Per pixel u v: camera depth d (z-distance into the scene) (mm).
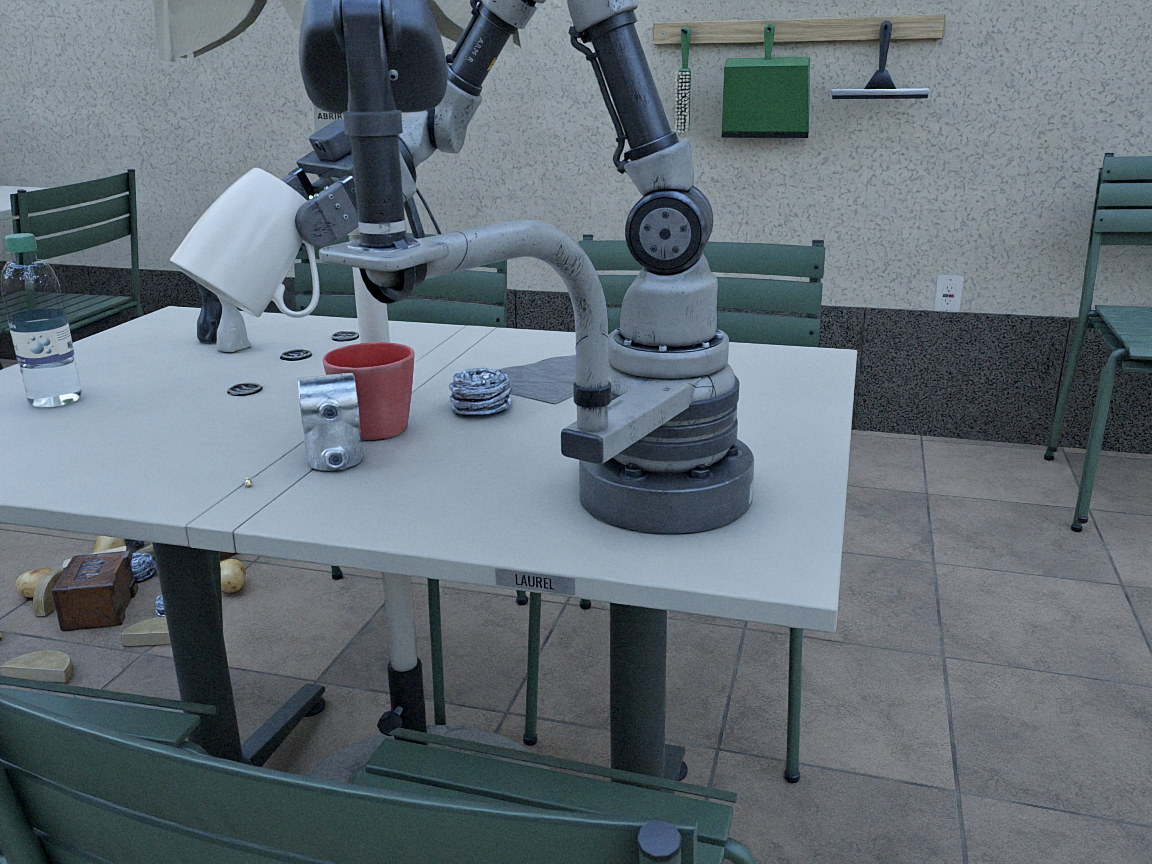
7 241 1251
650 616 1290
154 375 1439
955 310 3006
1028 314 2960
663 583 873
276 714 1835
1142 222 2638
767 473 1087
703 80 2976
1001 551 2457
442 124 921
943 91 2815
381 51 574
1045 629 2140
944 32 2764
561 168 3186
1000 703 1910
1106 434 3009
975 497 2739
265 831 566
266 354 1527
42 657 2057
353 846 550
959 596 2266
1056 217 2849
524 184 3237
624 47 873
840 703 1913
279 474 1106
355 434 1113
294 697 1891
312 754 1803
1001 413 3069
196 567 1492
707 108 3001
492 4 879
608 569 897
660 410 880
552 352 1514
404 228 618
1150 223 2636
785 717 1877
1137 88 2690
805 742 1811
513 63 3111
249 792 551
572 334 1603
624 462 976
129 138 3575
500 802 1053
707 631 2147
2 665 2033
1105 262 2857
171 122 3507
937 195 2912
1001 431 3088
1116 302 2885
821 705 1908
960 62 2779
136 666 2068
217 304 1584
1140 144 2733
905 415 3151
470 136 3230
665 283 919
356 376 1147
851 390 1332
